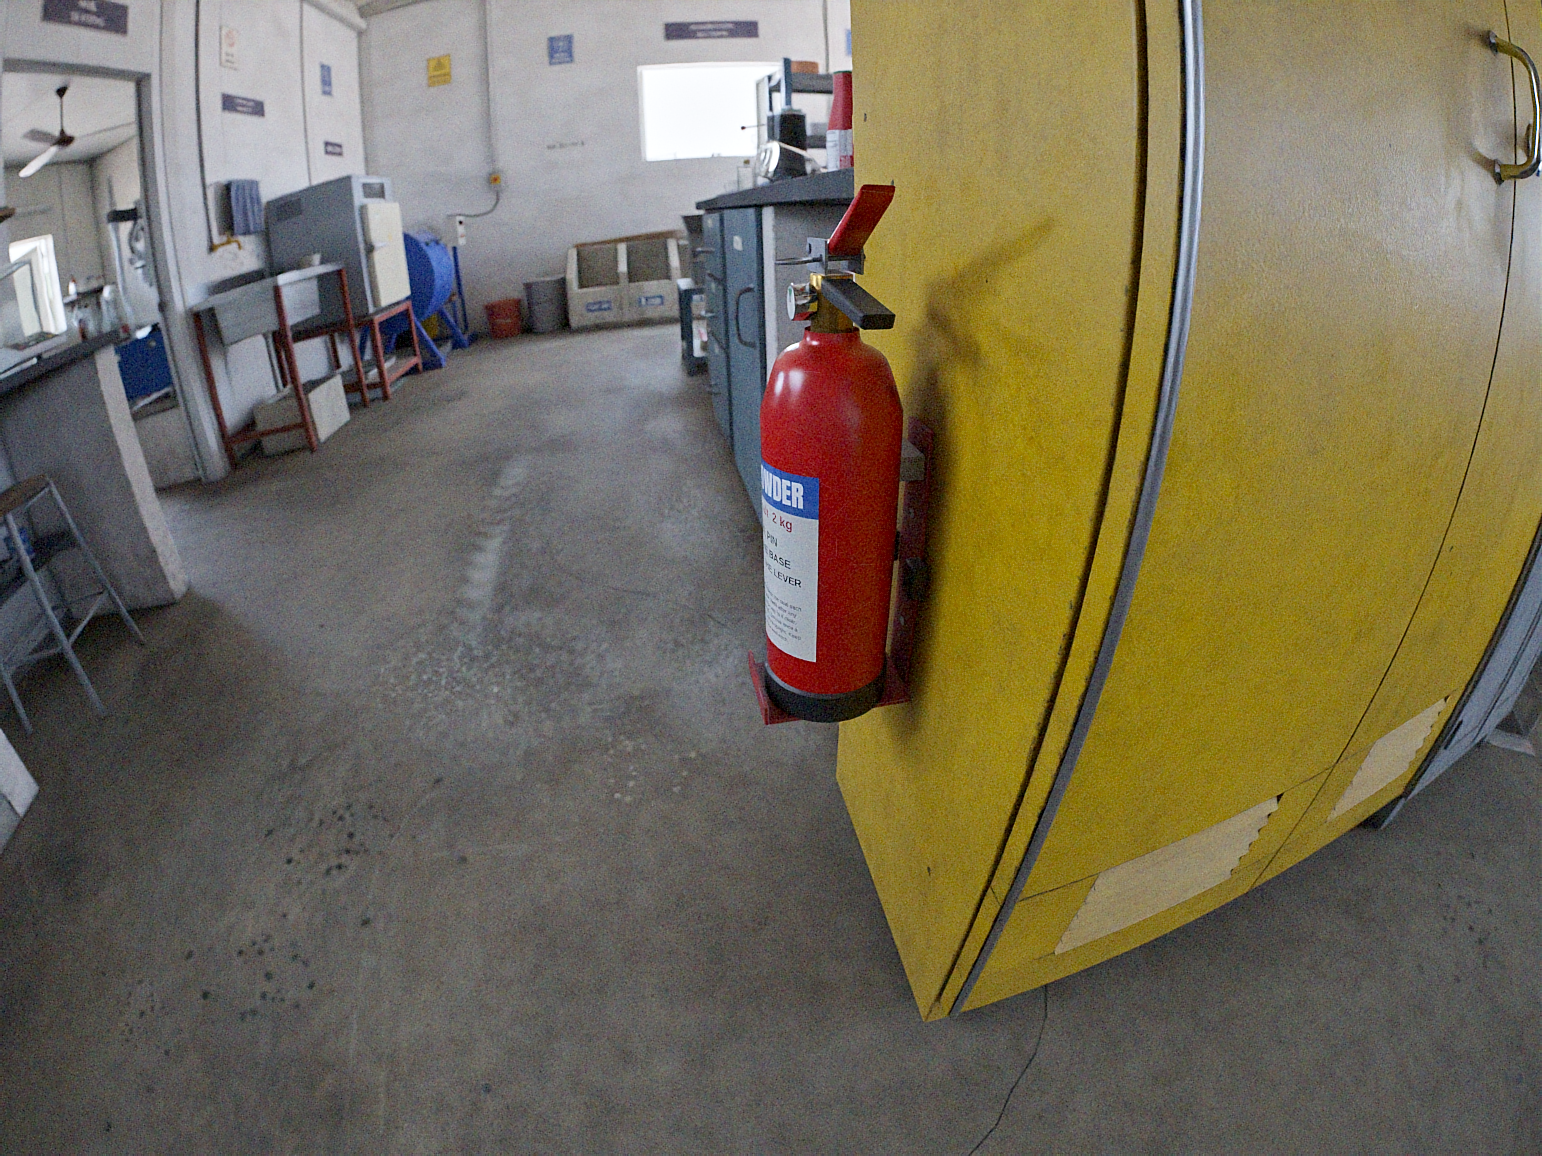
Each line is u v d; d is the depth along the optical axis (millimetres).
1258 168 198
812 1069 629
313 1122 500
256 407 2625
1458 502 346
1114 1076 561
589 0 3788
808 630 529
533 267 4856
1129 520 281
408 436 2735
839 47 4290
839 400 436
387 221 3197
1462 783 771
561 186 4564
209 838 859
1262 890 734
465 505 2014
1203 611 323
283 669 1287
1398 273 232
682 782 1036
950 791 531
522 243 4737
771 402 464
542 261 4846
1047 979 571
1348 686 424
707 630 1395
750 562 1632
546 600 1514
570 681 1260
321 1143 478
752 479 1691
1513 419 317
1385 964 554
